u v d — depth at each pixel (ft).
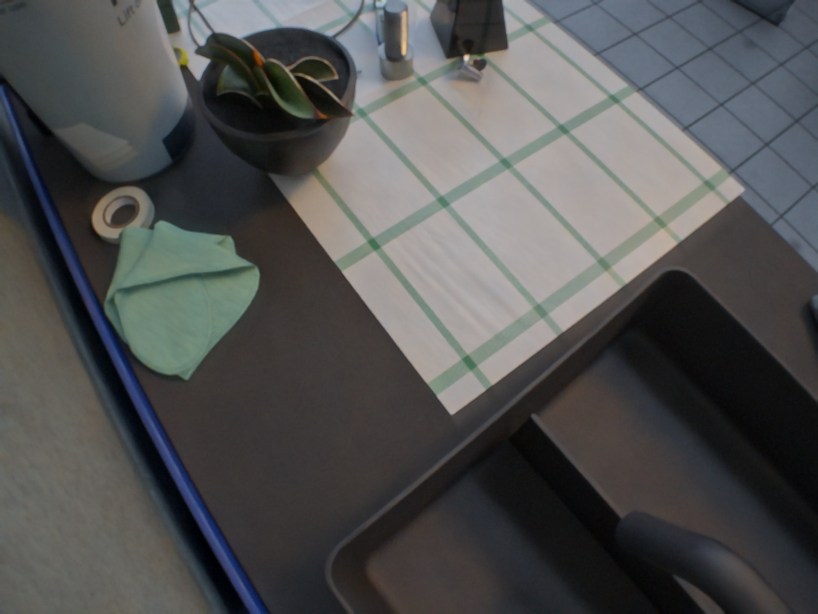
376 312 1.232
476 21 1.471
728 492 1.062
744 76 5.696
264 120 1.139
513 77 1.526
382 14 1.458
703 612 0.788
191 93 1.506
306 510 1.064
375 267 1.277
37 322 1.084
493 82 1.517
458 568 1.010
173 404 1.147
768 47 5.916
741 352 0.994
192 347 1.170
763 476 1.074
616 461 1.091
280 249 1.299
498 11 1.460
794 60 5.845
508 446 1.103
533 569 1.009
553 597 0.988
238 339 1.208
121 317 1.195
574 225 1.327
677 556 0.704
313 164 1.254
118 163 1.284
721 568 0.651
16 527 0.609
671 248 1.307
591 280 1.267
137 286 1.224
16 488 0.661
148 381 1.167
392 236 1.311
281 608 0.990
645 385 1.155
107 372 1.357
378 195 1.358
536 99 1.493
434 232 1.316
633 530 0.806
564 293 1.253
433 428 1.132
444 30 1.528
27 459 0.733
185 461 1.099
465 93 1.499
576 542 1.028
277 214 1.339
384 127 1.447
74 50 0.962
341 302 1.245
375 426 1.133
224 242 1.289
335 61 1.209
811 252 4.773
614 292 1.258
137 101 1.159
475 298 1.247
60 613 0.582
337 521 1.056
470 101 1.487
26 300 1.092
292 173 1.275
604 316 1.234
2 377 0.803
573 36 5.865
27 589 0.554
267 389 1.162
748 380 1.015
